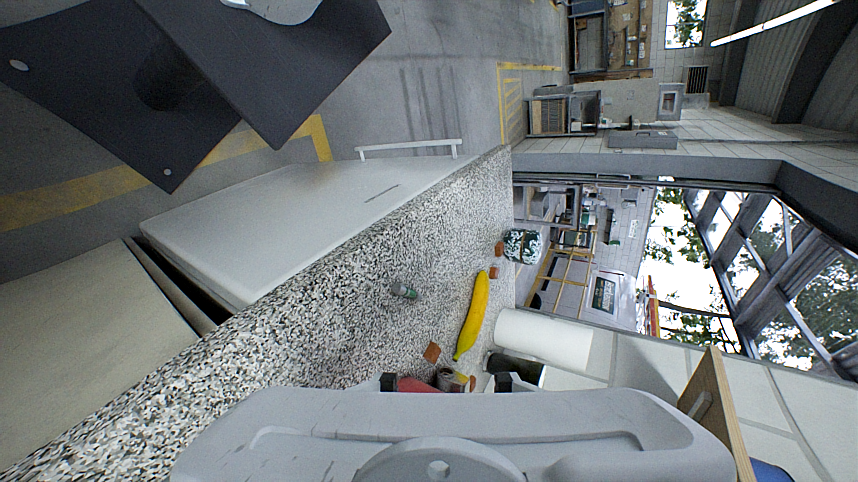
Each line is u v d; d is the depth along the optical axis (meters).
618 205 7.799
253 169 0.980
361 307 0.298
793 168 1.688
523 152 3.105
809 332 2.151
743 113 3.782
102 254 0.516
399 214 0.351
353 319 0.290
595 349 0.784
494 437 0.097
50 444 0.127
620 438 0.092
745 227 3.694
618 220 7.991
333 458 0.089
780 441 0.471
